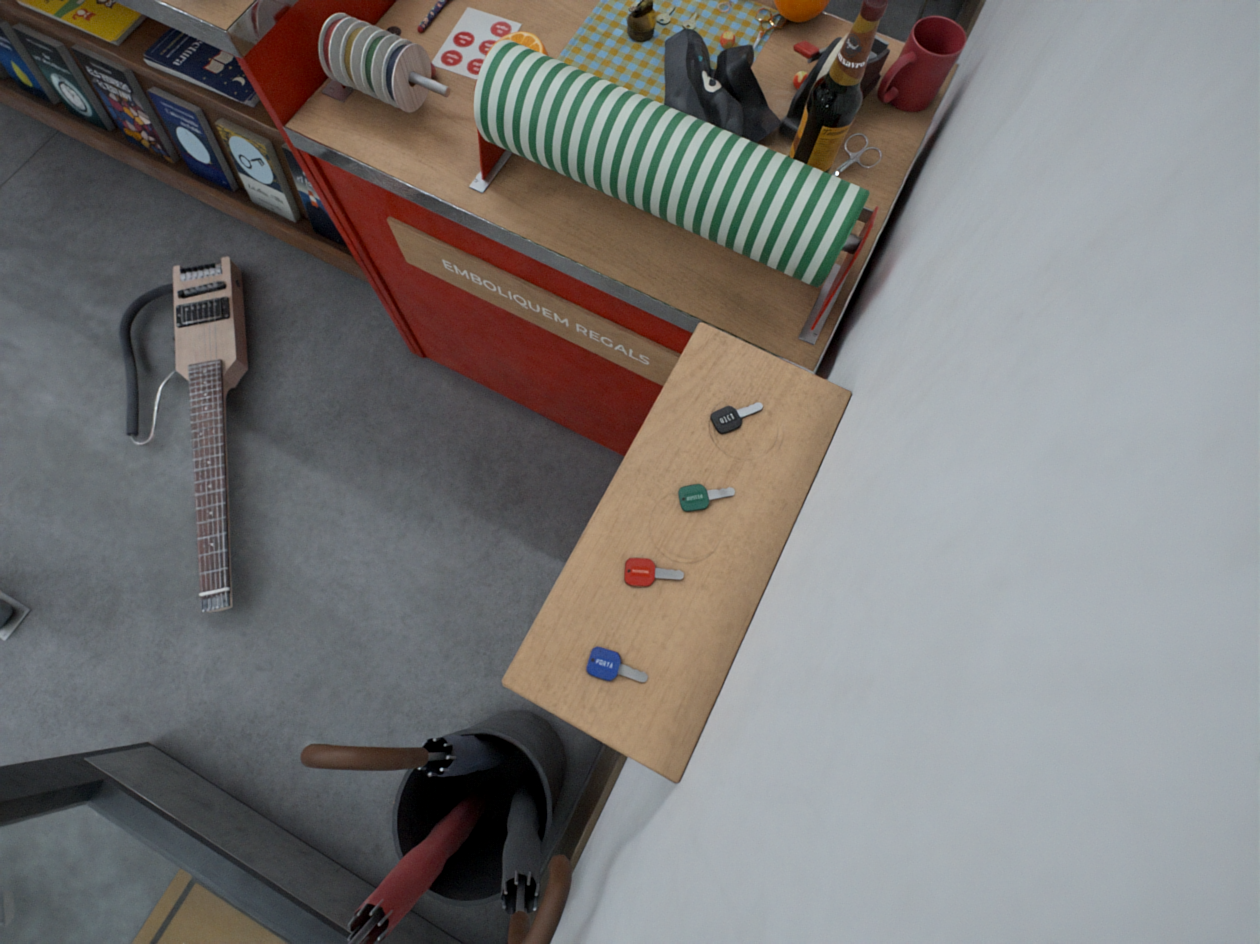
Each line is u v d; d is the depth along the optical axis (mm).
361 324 1705
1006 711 164
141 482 1558
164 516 1533
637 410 1294
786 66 1021
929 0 2126
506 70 767
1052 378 230
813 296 889
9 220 1785
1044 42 552
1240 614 115
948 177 703
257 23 854
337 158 966
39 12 1063
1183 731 115
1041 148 395
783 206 722
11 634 1442
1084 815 126
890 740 215
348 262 1357
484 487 1571
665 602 547
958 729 181
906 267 678
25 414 1607
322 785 1359
